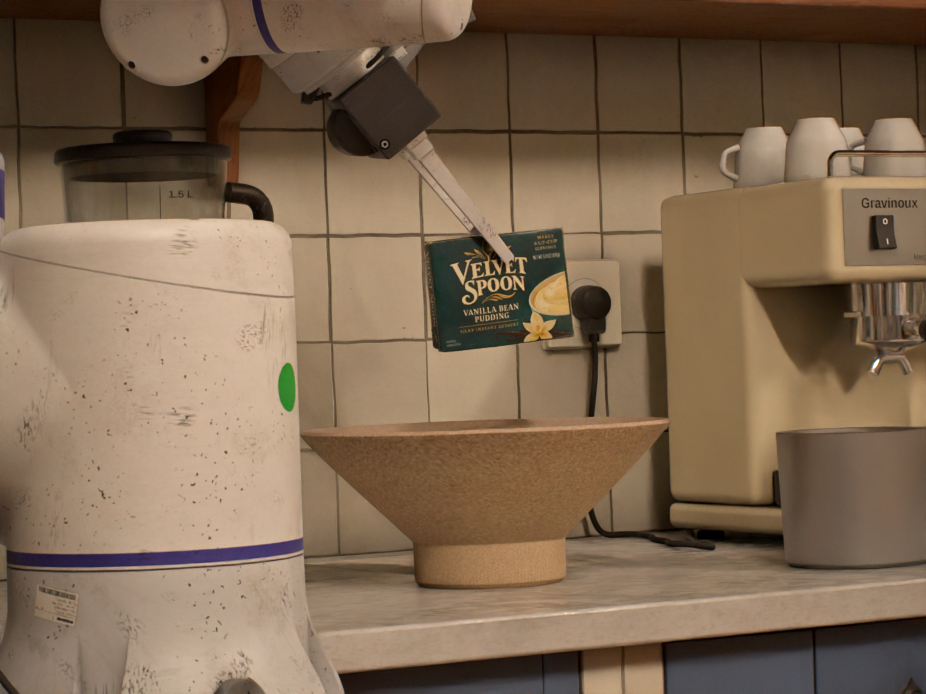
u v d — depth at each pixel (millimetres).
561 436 2015
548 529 2094
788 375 2462
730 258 2464
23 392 1367
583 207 2637
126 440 1352
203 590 1358
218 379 1365
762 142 2492
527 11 2438
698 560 2295
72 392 1359
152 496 1352
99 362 1354
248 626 1369
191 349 1359
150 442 1352
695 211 2514
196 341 1360
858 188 2345
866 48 2807
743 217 2444
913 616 2044
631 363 2658
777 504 2464
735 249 2457
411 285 2544
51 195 2375
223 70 2406
